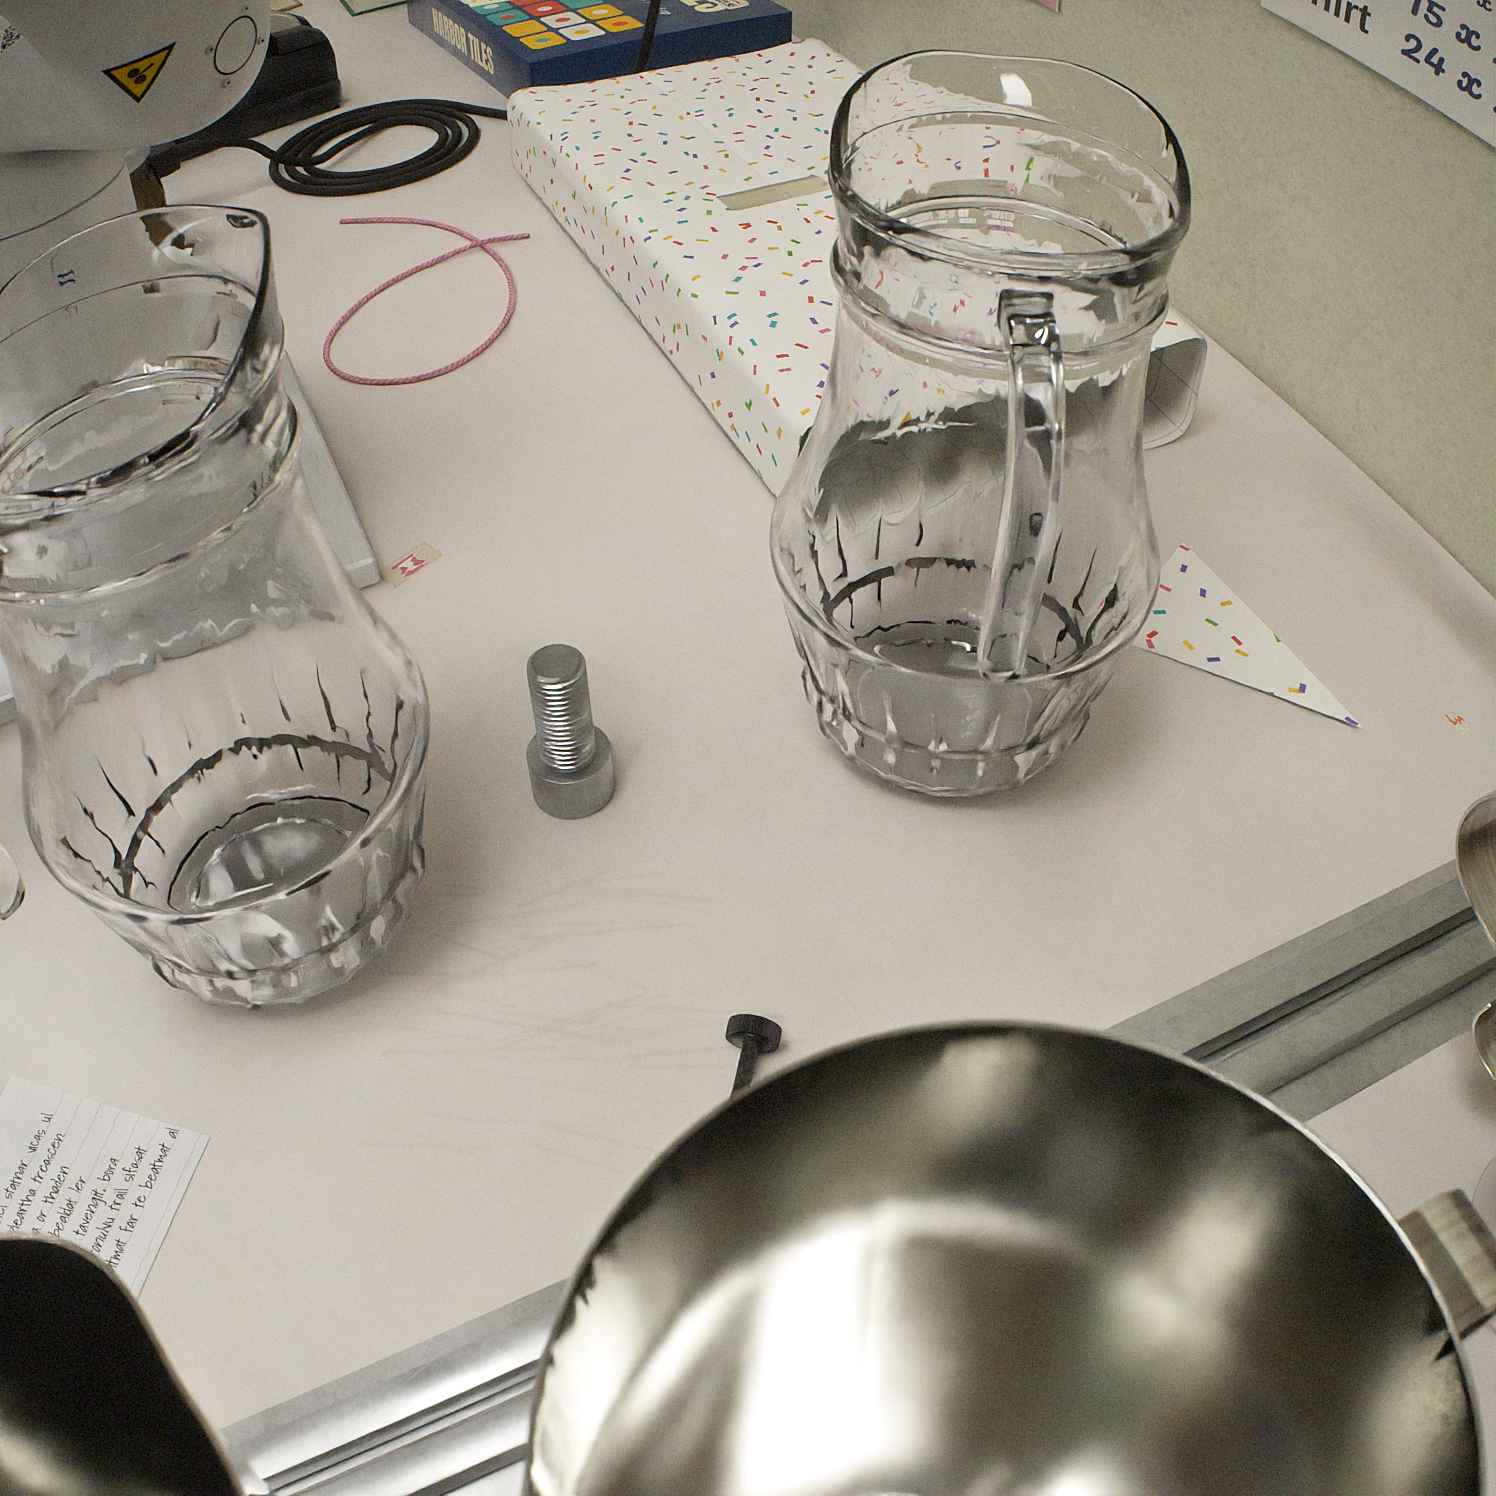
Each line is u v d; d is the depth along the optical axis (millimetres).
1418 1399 197
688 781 547
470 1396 414
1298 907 520
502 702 567
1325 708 569
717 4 864
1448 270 547
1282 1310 230
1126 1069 215
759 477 640
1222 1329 250
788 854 529
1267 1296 233
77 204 453
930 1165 245
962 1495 393
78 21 314
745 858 528
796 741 557
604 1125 473
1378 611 604
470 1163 466
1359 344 622
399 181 794
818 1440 350
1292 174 601
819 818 538
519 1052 487
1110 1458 317
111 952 507
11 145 404
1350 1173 199
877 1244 267
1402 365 603
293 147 829
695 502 630
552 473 641
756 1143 218
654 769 550
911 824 537
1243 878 526
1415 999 480
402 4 997
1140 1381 285
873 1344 307
